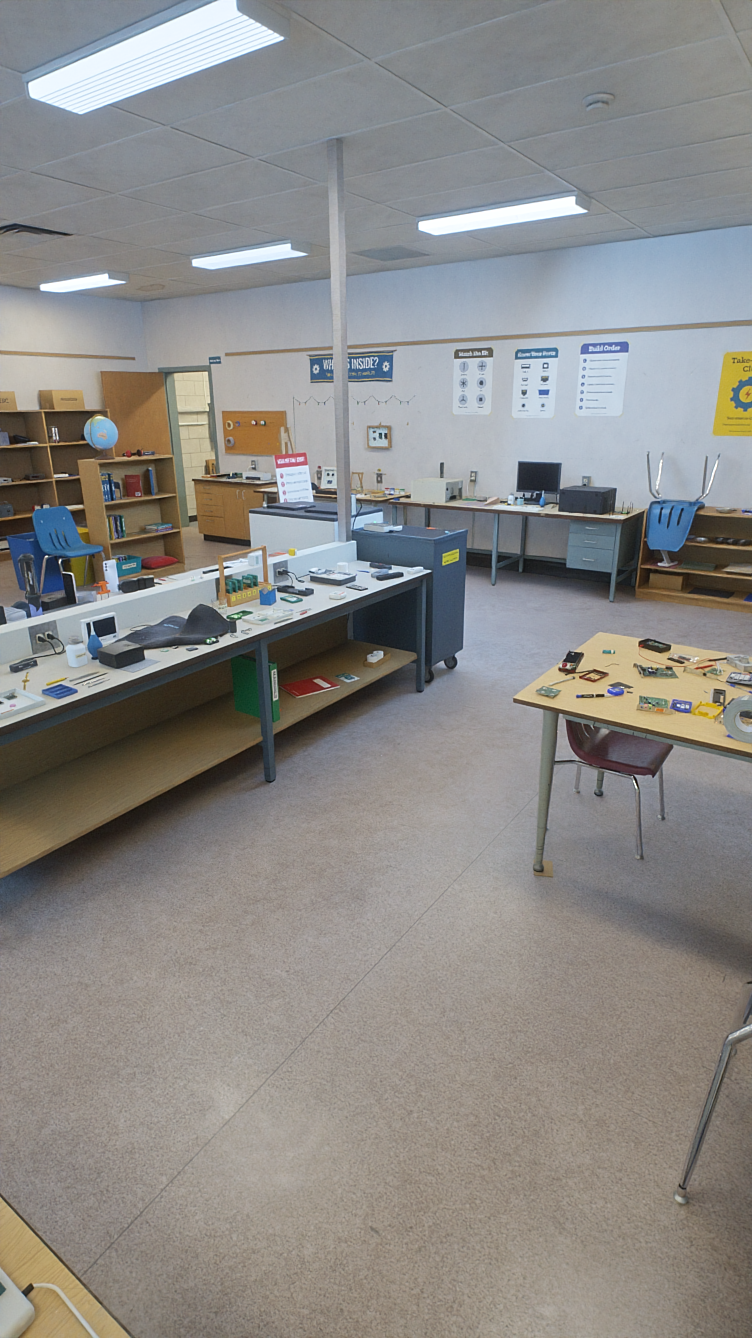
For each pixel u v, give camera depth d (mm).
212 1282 1474
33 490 8827
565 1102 1845
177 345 9399
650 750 2878
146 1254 1523
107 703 2567
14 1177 1678
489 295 6916
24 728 2322
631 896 2608
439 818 3108
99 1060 1975
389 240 6032
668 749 2891
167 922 2499
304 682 3954
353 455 8345
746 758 2150
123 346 9463
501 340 6978
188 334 9235
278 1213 1598
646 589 6472
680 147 3861
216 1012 2128
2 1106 1848
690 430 6274
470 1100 1852
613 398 6553
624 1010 2121
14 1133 1779
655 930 2440
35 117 3386
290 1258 1514
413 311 7404
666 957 2321
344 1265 1501
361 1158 1713
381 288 7530
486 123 3517
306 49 2763
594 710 2365
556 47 2759
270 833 3011
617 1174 1672
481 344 7101
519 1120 1800
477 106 3313
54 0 2409
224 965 2305
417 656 4380
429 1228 1566
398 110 3352
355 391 8077
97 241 5970
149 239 5910
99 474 6671
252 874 2750
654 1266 1494
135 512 7412
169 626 3171
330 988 2211
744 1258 1506
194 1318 1416
